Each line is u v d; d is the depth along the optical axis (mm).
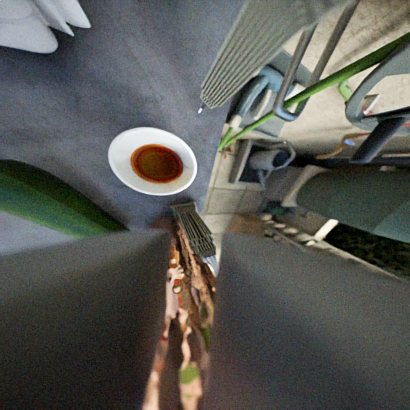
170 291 78
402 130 210
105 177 131
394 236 648
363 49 230
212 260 83
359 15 186
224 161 1005
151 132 75
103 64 90
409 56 97
